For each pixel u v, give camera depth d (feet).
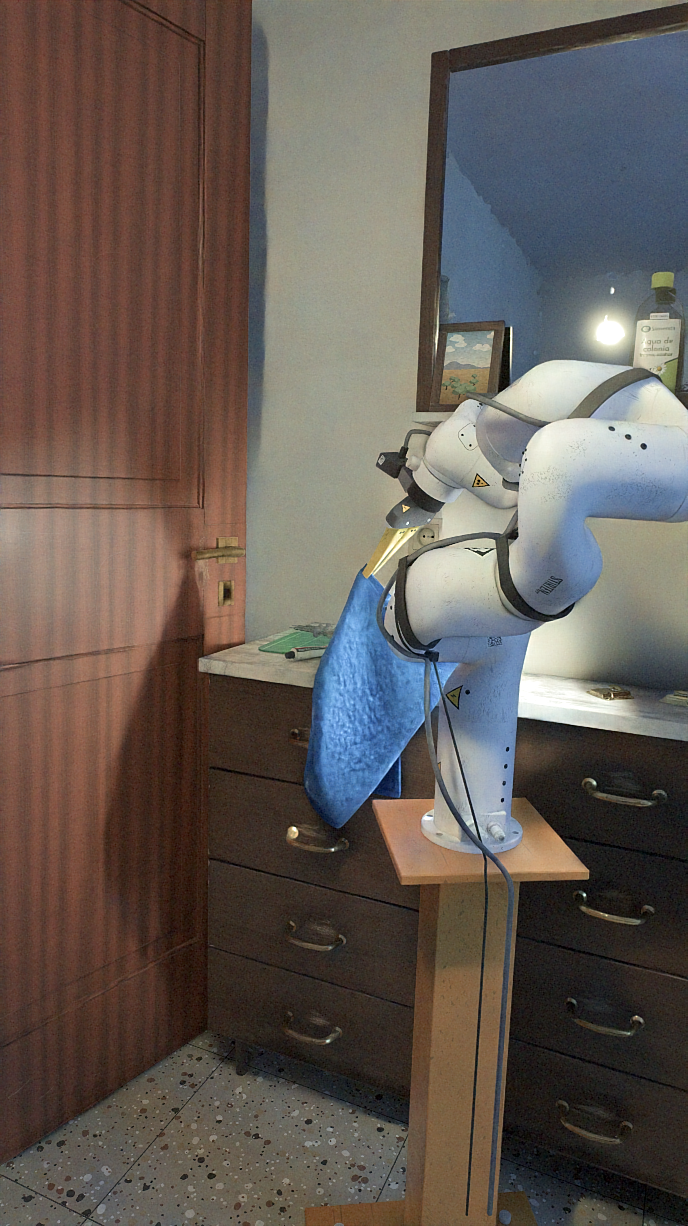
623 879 3.798
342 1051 4.584
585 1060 4.007
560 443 2.153
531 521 2.232
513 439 2.656
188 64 4.477
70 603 4.284
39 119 3.845
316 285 5.644
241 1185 4.339
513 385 2.616
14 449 3.952
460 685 3.100
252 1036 4.836
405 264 5.367
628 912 3.809
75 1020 4.649
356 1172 4.445
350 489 5.746
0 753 4.095
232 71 4.677
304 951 4.598
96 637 4.437
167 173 4.438
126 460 4.463
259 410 5.959
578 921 3.915
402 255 5.367
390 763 4.056
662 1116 3.874
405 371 5.465
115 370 4.338
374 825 4.303
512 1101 4.189
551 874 2.966
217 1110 4.854
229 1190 4.306
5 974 4.275
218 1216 4.151
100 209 4.151
